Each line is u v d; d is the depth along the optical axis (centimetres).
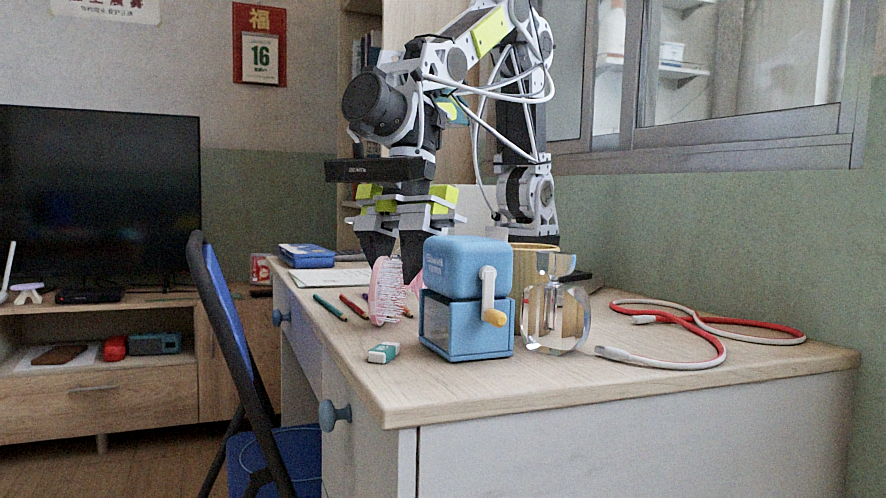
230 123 226.0
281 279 107.3
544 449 51.2
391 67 71.4
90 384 182.4
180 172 207.2
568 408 51.7
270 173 233.3
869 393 64.3
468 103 154.9
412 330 69.3
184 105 219.5
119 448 195.5
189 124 206.6
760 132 83.1
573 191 115.9
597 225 108.9
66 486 170.5
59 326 212.0
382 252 73.5
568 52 121.2
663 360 59.4
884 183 62.5
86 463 184.6
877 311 63.4
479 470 49.0
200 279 73.7
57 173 193.8
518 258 67.2
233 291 211.5
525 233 94.8
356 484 59.9
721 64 90.5
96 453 191.6
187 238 210.3
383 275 71.1
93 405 183.3
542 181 93.4
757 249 77.1
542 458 51.2
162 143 204.1
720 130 89.6
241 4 222.5
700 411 57.4
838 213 67.1
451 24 81.9
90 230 199.0
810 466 64.3
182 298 194.5
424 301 63.1
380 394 47.7
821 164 71.4
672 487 57.2
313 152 238.5
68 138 193.8
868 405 64.4
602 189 107.4
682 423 56.8
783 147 76.1
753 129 84.2
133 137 200.7
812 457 64.3
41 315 209.6
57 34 202.7
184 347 208.7
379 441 51.3
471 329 56.6
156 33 213.6
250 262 225.1
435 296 63.5
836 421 65.1
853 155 67.9
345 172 67.6
